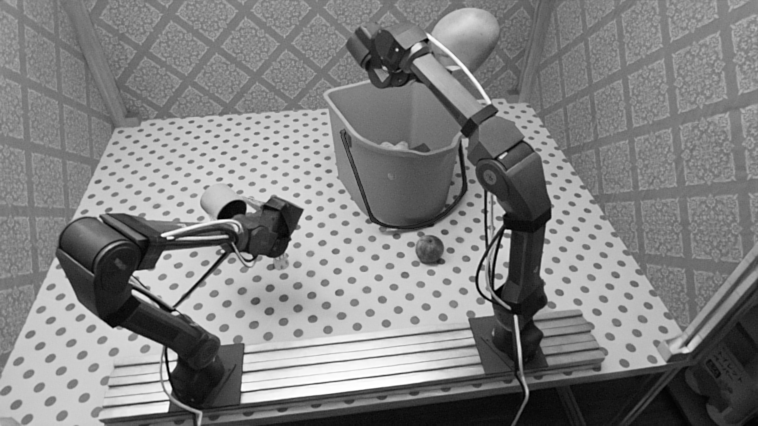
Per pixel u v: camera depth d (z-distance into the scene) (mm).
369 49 826
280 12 1413
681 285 1020
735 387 1475
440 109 1274
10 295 979
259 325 1026
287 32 1457
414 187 1144
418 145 1442
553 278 1132
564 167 1443
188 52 1457
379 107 1334
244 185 1359
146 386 880
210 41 1443
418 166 1093
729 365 1489
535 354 931
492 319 993
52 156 1177
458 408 1710
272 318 1040
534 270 795
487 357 929
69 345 982
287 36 1466
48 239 1132
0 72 1001
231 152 1471
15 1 1069
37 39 1147
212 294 1083
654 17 1033
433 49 1016
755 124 809
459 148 1266
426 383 904
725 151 877
